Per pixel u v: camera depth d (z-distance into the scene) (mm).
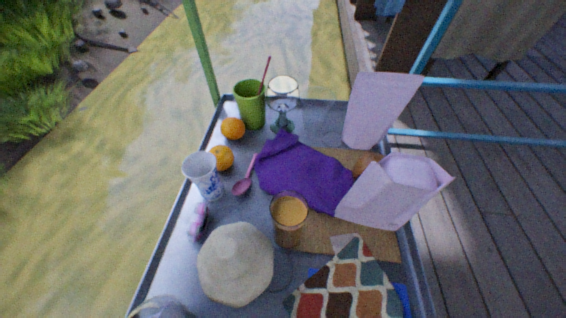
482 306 1011
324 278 386
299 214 337
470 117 1792
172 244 431
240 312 362
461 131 1695
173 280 392
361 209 371
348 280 377
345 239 427
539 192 1366
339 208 421
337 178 508
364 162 439
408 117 1803
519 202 1325
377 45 2571
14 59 2662
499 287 1055
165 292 381
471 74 2174
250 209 474
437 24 999
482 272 1096
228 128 547
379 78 433
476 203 1328
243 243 298
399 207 319
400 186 269
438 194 1366
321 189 486
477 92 1994
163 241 424
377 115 484
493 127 1718
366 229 440
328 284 380
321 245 422
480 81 1197
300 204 347
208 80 609
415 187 262
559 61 2297
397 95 451
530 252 1150
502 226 1236
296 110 673
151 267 392
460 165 1499
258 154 538
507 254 1145
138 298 364
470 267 1116
